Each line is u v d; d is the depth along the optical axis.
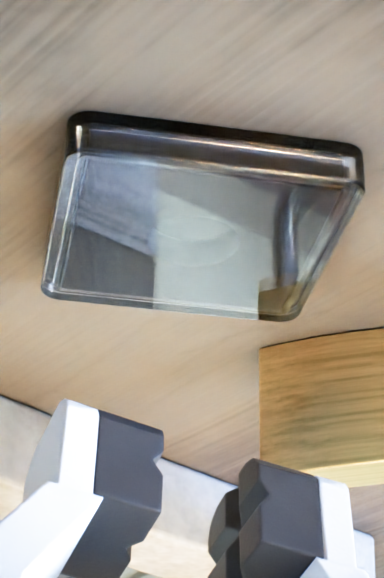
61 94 0.209
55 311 0.271
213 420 0.318
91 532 0.172
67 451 0.170
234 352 0.287
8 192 0.233
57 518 0.160
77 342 0.283
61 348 0.286
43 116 0.214
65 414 0.175
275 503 0.179
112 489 0.169
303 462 0.267
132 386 0.302
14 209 0.238
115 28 0.195
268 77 0.205
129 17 0.193
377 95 0.208
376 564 0.418
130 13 0.192
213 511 0.344
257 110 0.212
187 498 0.339
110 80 0.206
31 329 0.278
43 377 0.298
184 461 0.341
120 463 0.173
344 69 0.203
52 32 0.195
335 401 0.271
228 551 0.184
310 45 0.198
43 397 0.308
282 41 0.197
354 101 0.210
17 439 0.304
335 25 0.194
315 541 0.177
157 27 0.195
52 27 0.194
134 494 0.170
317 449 0.267
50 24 0.194
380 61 0.201
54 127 0.216
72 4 0.190
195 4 0.190
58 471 0.167
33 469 0.183
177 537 0.331
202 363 0.292
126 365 0.293
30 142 0.220
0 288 0.263
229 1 0.189
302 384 0.275
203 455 0.338
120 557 0.175
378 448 0.263
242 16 0.192
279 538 0.175
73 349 0.286
